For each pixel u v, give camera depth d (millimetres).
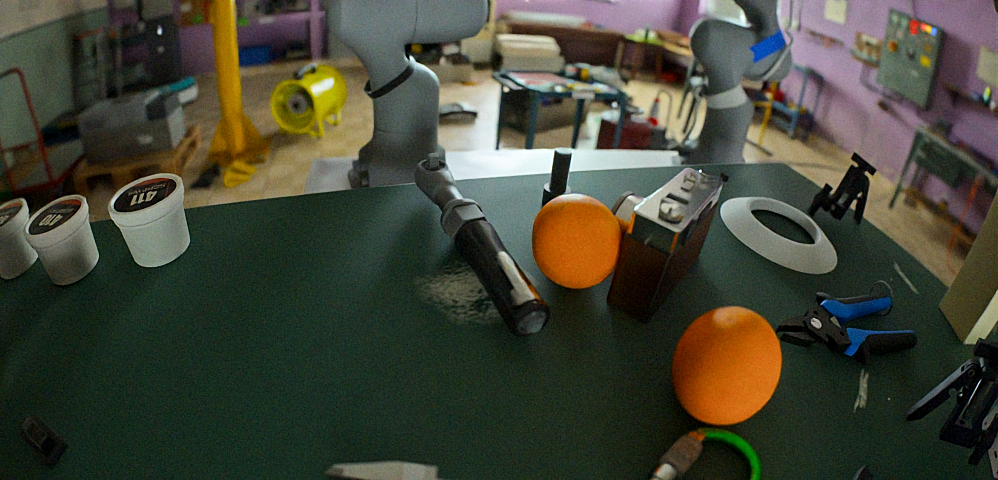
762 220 498
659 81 5118
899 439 202
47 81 2338
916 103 2382
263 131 2833
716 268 402
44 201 1859
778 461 214
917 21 2117
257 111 3227
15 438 152
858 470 182
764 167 671
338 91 2830
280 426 232
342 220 435
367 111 3240
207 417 225
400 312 330
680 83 5370
